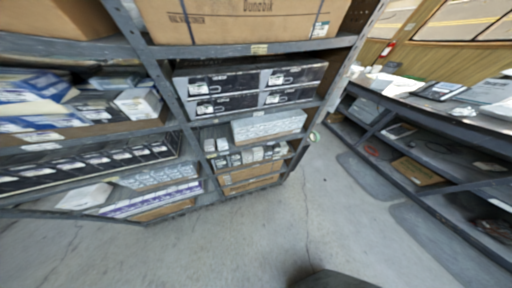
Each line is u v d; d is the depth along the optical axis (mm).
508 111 1308
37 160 613
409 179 1833
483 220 1502
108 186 990
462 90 1505
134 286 1216
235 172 1225
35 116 481
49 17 345
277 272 1241
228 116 663
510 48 3144
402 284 1262
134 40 372
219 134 1005
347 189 1790
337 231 1462
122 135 576
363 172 1969
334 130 2549
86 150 647
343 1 468
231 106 643
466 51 3445
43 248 1437
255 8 410
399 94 1710
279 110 734
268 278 1216
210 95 567
